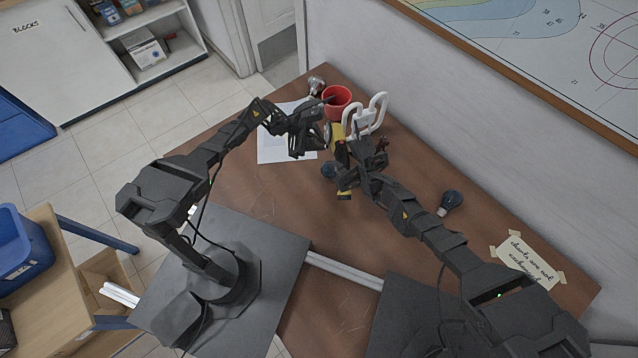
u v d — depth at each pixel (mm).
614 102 516
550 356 319
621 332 820
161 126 2214
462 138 878
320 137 760
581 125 598
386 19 848
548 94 595
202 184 425
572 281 778
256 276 758
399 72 930
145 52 2283
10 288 979
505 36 597
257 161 983
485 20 610
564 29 513
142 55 2284
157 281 767
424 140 1024
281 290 749
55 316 966
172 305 688
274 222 877
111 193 1945
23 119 1969
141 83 2321
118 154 2098
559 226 782
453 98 819
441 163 964
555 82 572
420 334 686
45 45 1754
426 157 976
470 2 613
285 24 2290
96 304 1242
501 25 591
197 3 2249
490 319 338
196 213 858
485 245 829
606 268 742
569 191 702
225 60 2523
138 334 1359
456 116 847
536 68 585
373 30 915
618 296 761
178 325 667
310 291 780
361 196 912
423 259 814
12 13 1569
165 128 2203
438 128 935
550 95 593
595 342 924
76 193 1951
